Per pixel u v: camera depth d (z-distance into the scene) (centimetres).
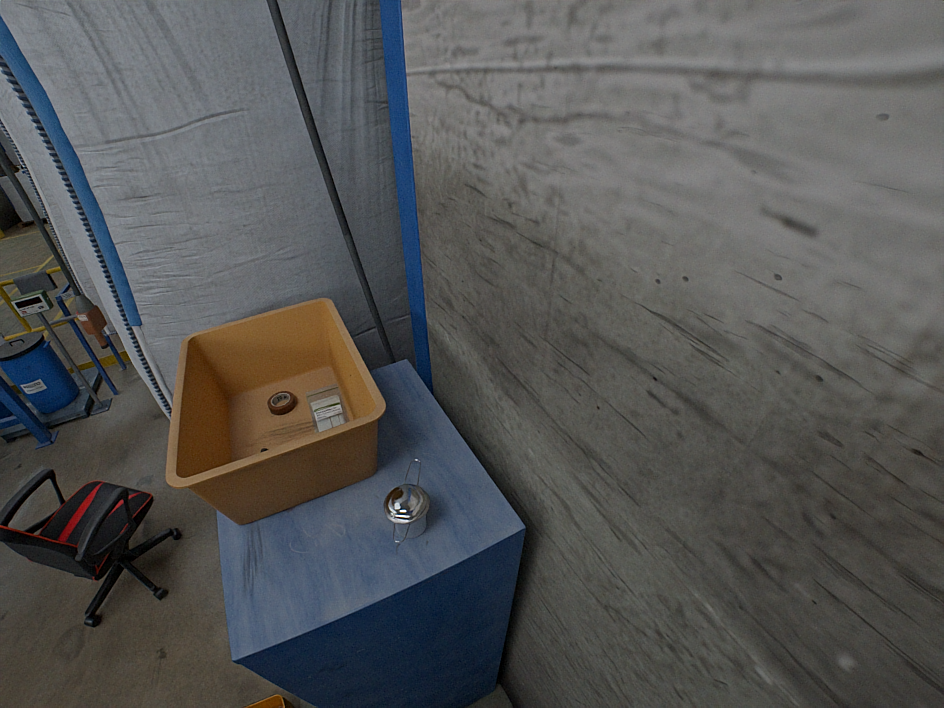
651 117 26.6
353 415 78.8
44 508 218.3
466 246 60.7
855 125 15.8
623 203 31.8
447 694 106.5
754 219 22.5
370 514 61.7
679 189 26.7
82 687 143.3
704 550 33.7
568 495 54.8
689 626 37.7
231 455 70.8
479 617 74.1
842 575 21.8
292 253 94.4
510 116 41.2
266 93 73.9
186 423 58.2
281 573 53.2
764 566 27.7
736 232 23.9
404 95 63.9
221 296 88.6
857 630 21.4
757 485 27.2
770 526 26.7
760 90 19.2
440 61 50.0
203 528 216.1
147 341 85.5
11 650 154.1
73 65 54.5
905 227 15.3
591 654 62.4
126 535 164.5
